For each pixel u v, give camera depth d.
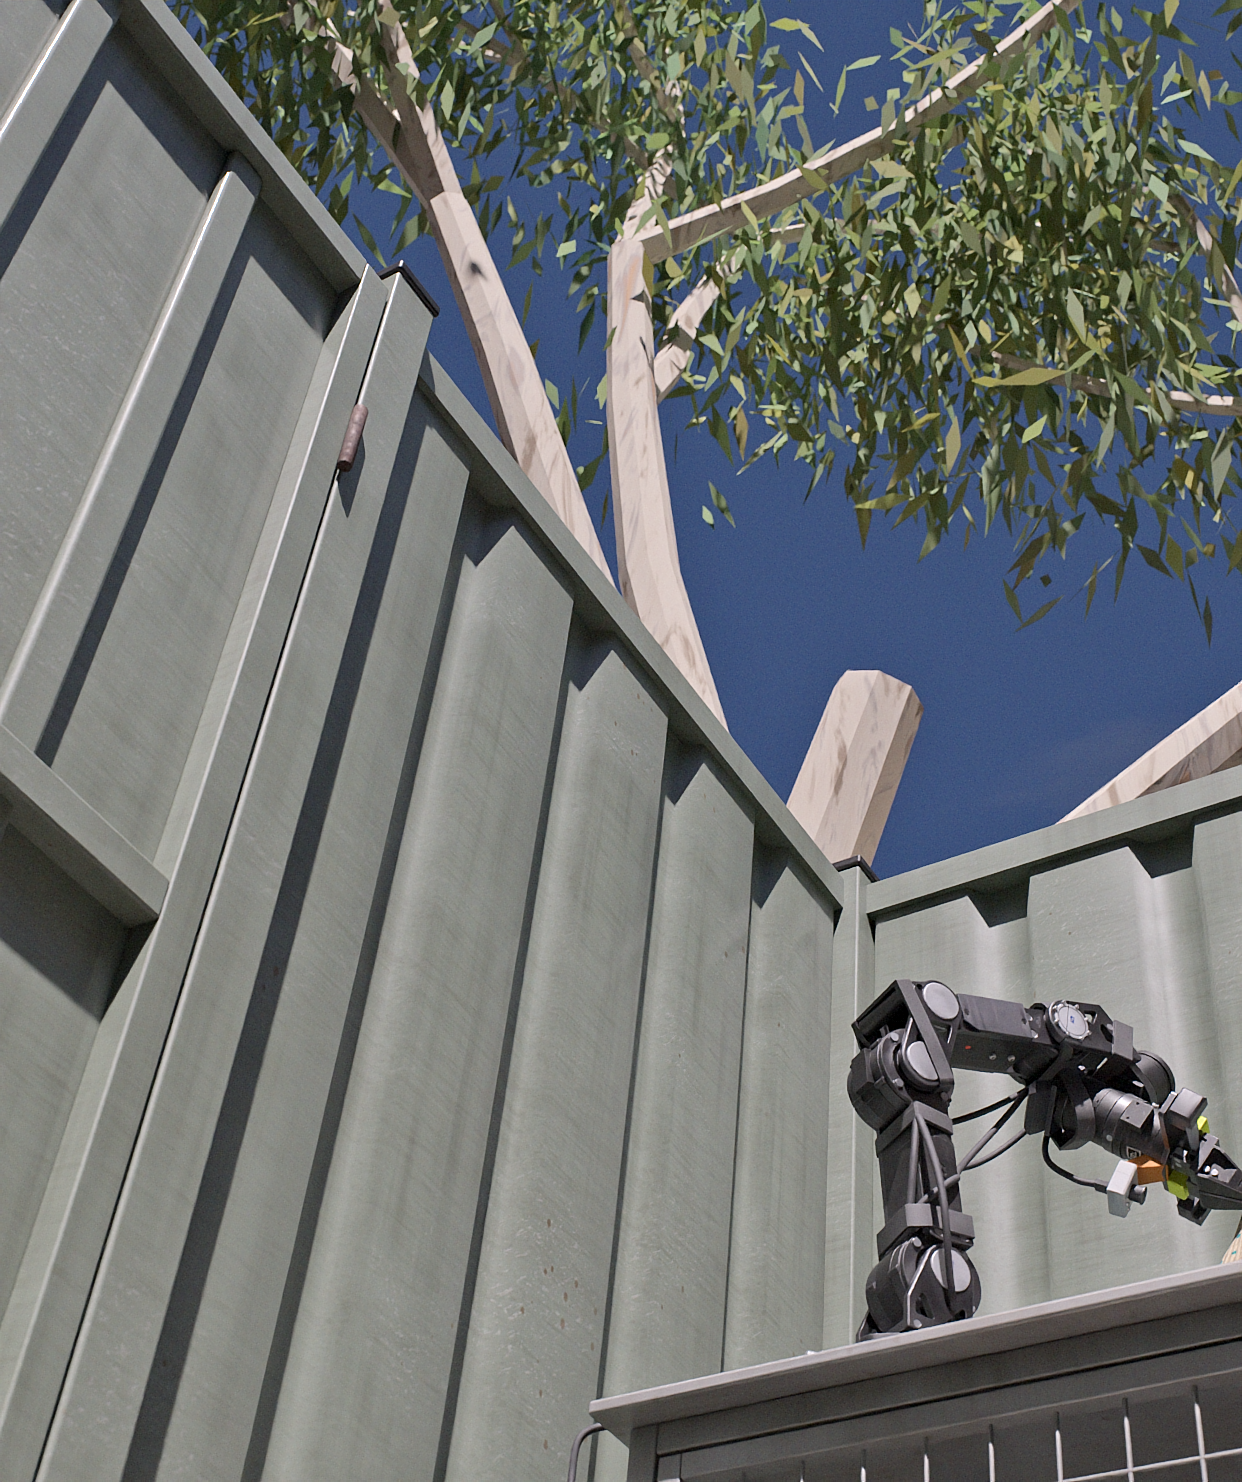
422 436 2.036
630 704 2.237
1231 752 3.985
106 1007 1.393
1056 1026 1.964
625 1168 1.954
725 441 5.682
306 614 1.706
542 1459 1.652
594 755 2.133
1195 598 5.756
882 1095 1.845
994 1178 2.217
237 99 1.884
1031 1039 1.949
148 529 1.606
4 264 1.561
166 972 1.416
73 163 1.679
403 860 1.804
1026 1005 2.353
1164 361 5.845
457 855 1.839
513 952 1.866
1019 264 7.277
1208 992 2.231
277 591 1.681
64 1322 1.237
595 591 2.234
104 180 1.709
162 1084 1.377
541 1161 1.794
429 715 1.920
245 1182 1.459
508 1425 1.629
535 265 6.715
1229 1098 2.112
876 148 6.111
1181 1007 2.237
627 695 2.238
